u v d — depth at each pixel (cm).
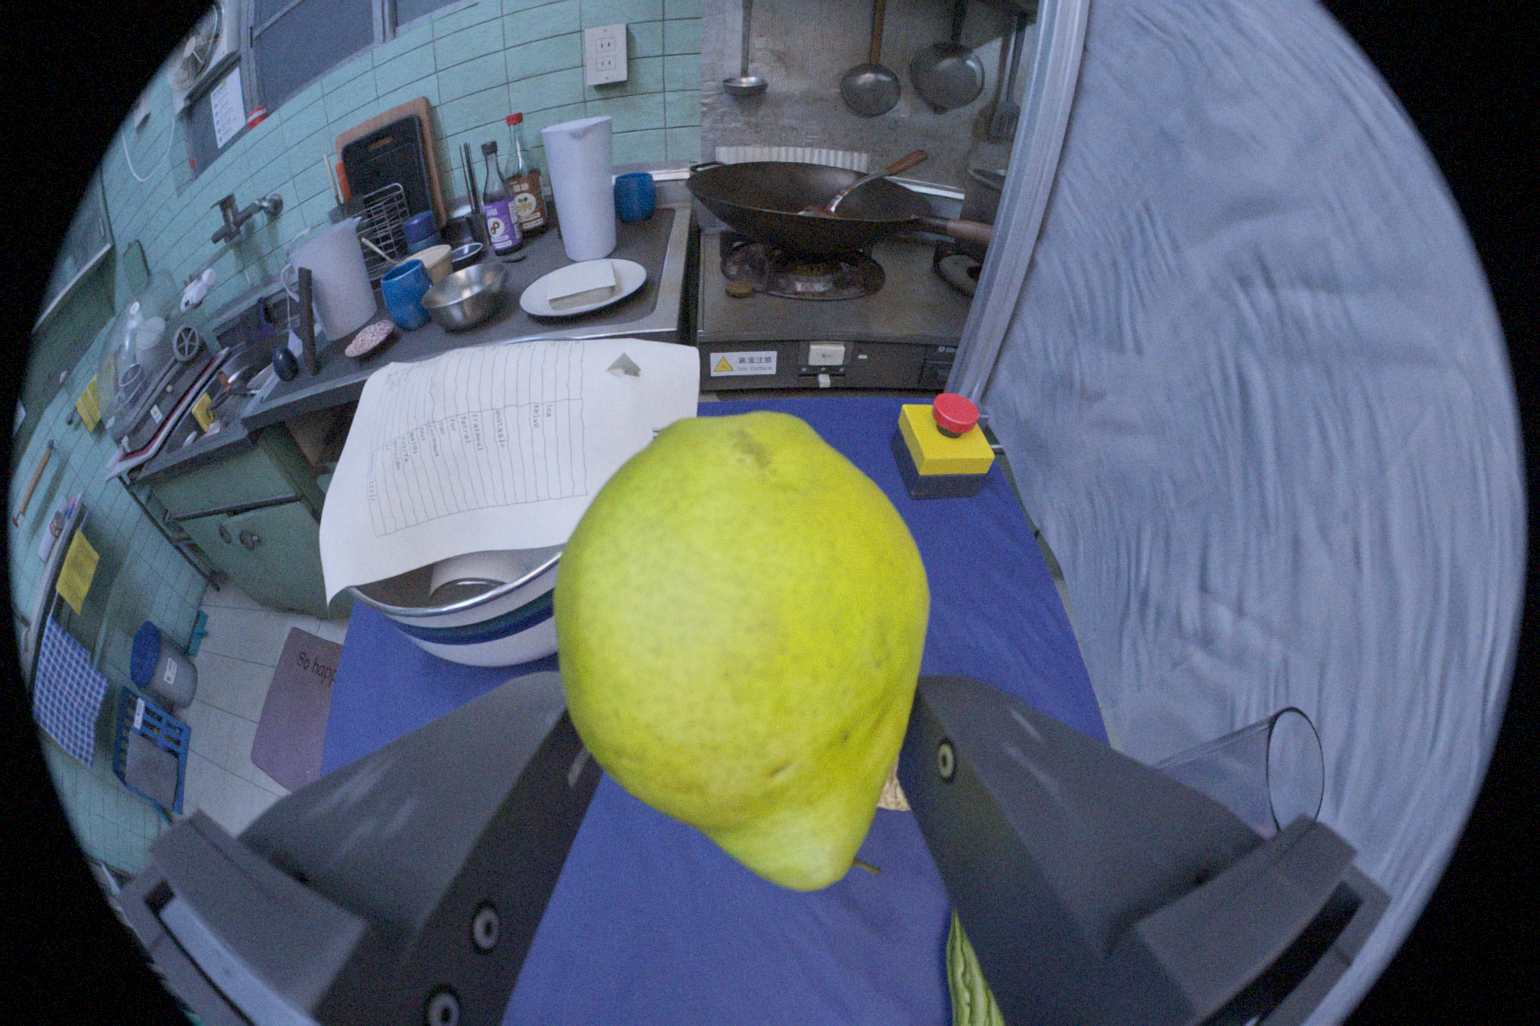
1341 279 8.2
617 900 22.5
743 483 7.1
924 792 7.9
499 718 7.1
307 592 85.8
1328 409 11.2
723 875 24.2
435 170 62.5
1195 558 22.1
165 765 48.1
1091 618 33.0
